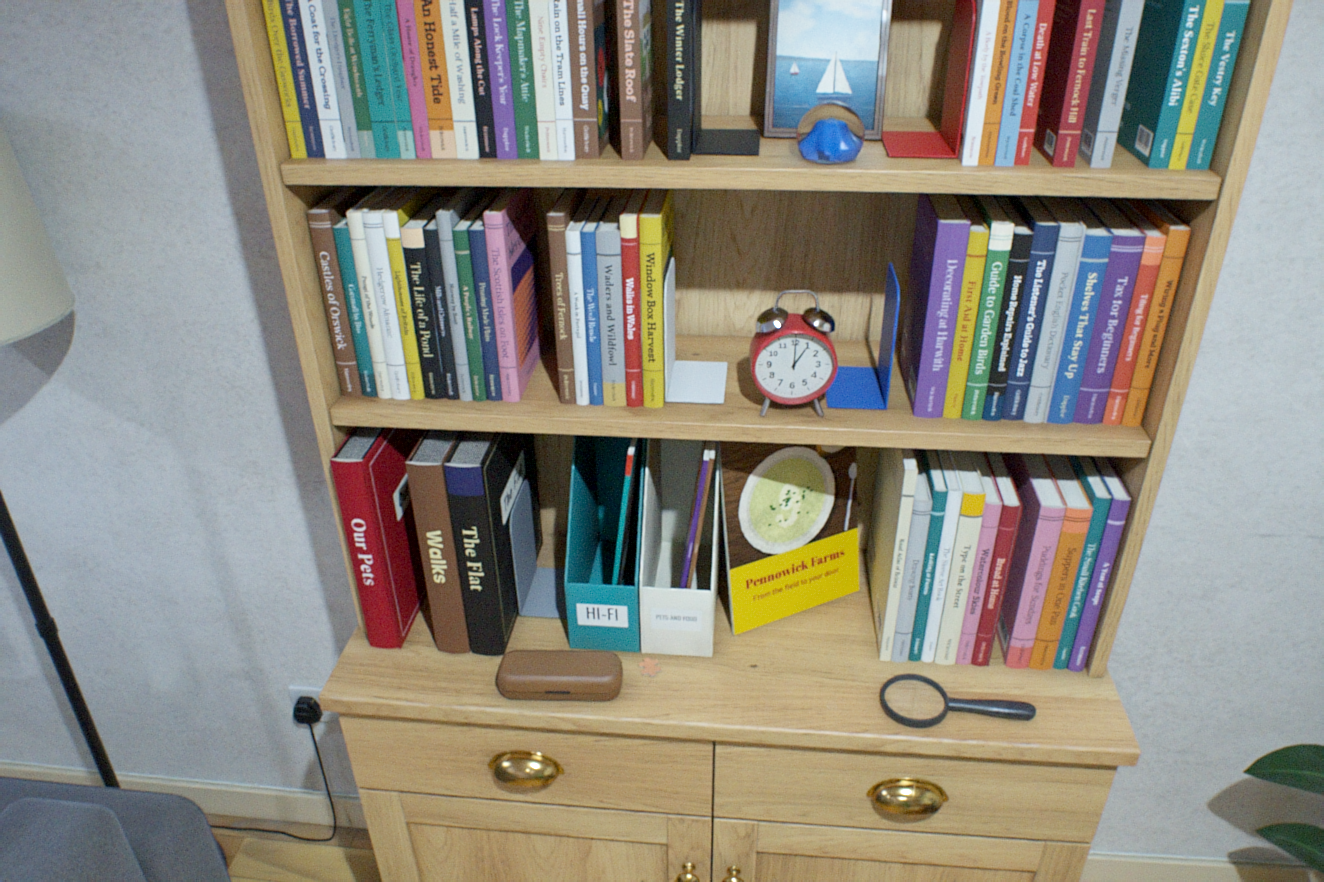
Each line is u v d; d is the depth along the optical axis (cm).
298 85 101.3
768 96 107.2
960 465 120.6
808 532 134.2
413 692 125.4
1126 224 104.7
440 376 118.3
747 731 119.6
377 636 131.6
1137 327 105.4
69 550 172.8
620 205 116.1
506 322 113.6
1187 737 166.7
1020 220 106.3
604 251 107.6
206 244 139.5
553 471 149.3
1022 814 124.1
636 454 126.6
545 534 155.0
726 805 129.1
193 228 138.4
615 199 118.2
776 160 100.5
